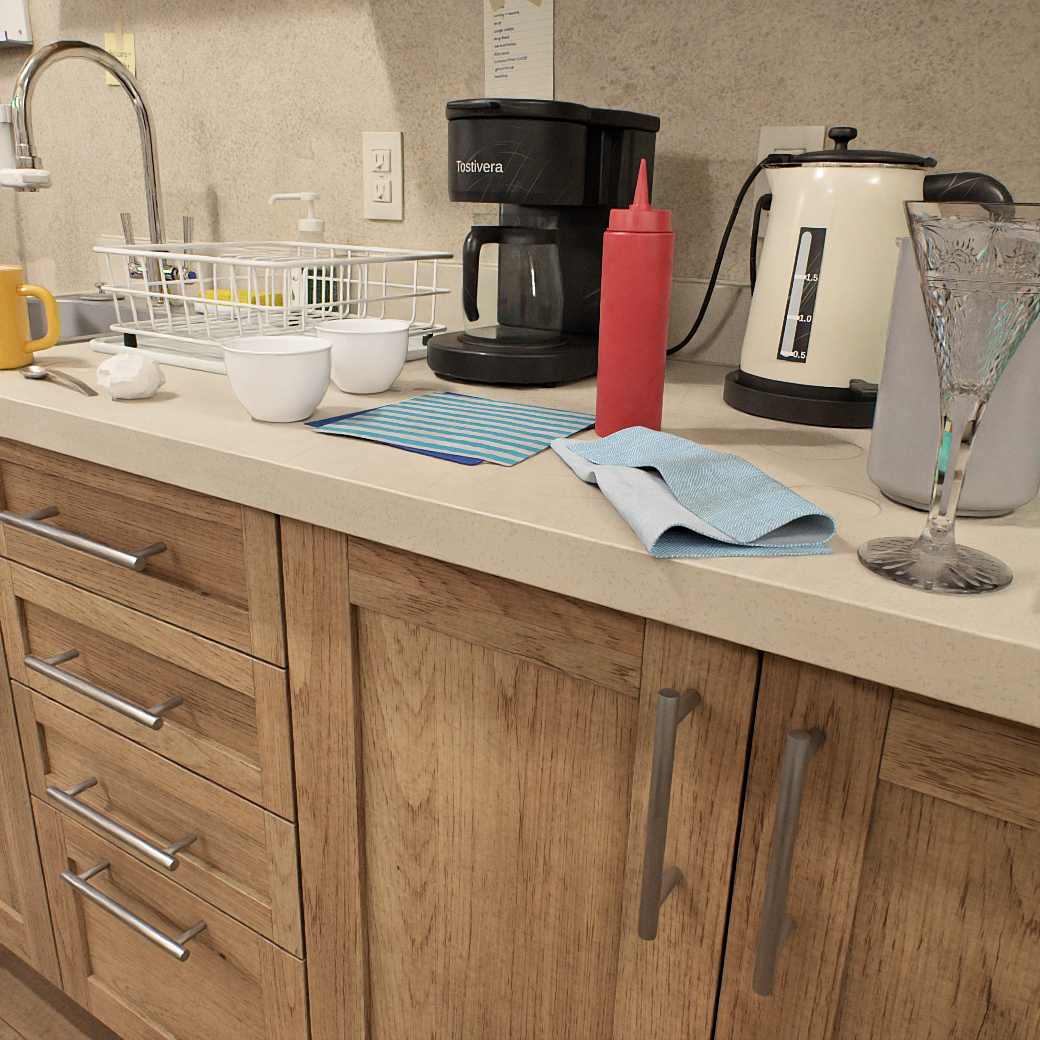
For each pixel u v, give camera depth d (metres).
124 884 1.019
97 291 1.646
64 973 1.173
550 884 0.671
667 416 0.816
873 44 0.923
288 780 0.800
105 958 1.114
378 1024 0.836
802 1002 0.568
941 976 0.521
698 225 1.067
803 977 0.562
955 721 0.471
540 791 0.652
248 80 1.381
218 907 0.921
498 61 1.149
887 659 0.443
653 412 0.721
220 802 0.869
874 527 0.549
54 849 1.093
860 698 0.496
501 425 0.747
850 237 0.763
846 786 0.513
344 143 1.315
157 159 1.380
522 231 0.899
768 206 0.964
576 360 0.925
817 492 0.612
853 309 0.775
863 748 0.502
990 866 0.489
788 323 0.799
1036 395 0.534
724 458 0.603
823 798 0.523
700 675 0.546
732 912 0.579
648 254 0.677
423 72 1.214
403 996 0.804
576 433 0.748
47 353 1.031
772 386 0.819
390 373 0.859
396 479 0.614
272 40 1.337
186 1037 1.051
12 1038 1.241
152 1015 1.084
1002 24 0.861
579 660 0.593
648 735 0.578
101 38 1.532
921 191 0.773
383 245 1.324
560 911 0.672
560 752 0.632
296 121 1.352
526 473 0.636
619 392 0.712
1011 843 0.480
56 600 0.937
